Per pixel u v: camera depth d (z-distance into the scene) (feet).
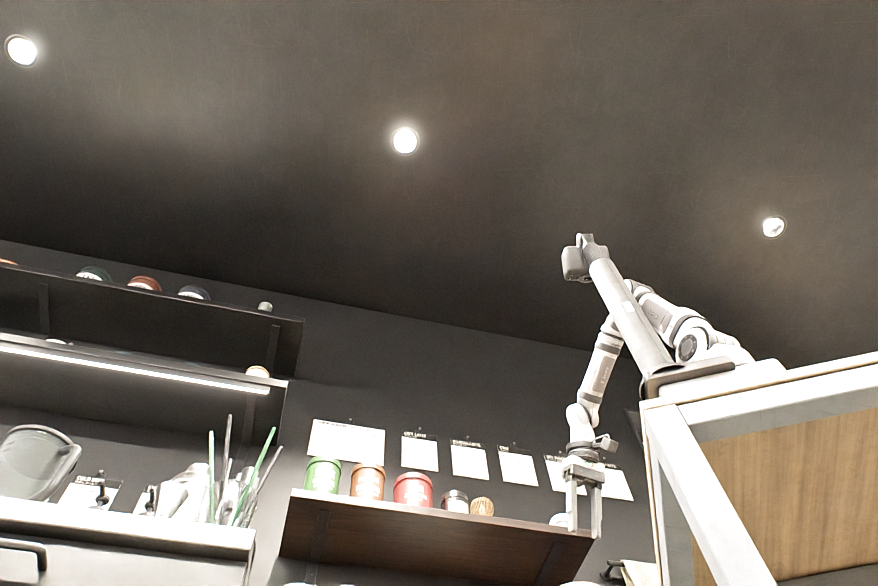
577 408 4.490
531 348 8.219
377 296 7.965
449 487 5.760
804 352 8.698
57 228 7.341
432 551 4.775
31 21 6.284
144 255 7.553
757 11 6.540
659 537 2.676
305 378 6.583
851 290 8.244
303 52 6.534
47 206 7.208
